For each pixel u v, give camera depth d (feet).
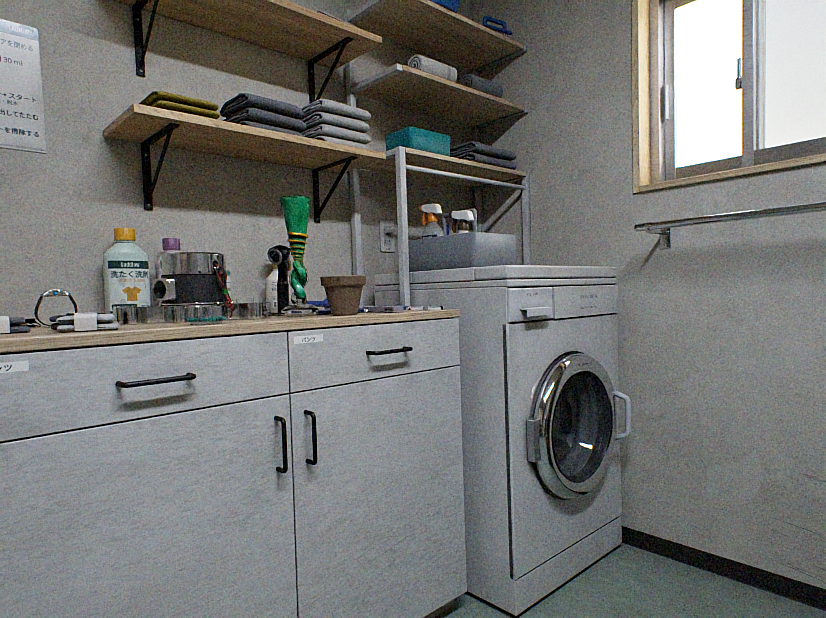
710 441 5.824
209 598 3.564
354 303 4.488
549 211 7.116
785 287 5.271
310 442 4.065
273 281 5.530
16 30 4.346
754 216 5.033
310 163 5.851
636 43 6.175
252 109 4.889
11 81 4.323
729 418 5.680
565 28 6.834
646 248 6.217
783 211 4.865
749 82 5.664
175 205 5.153
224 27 5.301
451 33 6.709
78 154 4.627
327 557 4.173
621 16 6.312
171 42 5.131
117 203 4.824
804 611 5.169
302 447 4.020
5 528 2.851
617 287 6.328
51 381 2.976
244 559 3.723
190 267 4.126
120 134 4.665
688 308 5.918
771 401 5.401
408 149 5.838
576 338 5.771
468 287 5.320
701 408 5.872
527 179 7.275
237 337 3.678
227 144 5.044
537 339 5.296
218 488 3.597
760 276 5.416
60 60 4.545
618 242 6.454
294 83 6.001
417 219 7.249
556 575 5.536
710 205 5.713
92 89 4.698
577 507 5.791
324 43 5.685
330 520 4.189
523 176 7.266
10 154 4.323
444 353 5.026
